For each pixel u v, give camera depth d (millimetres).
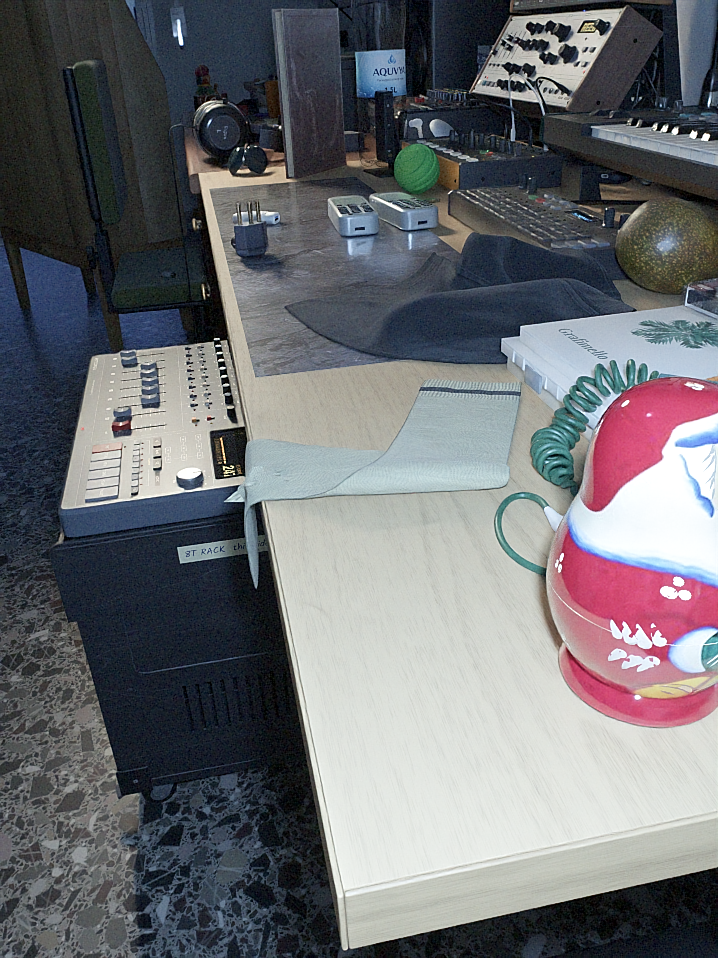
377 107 1290
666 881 1024
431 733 269
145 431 1052
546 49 1230
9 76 2692
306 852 1086
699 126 839
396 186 1216
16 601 1614
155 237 2813
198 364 1261
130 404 1134
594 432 249
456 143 1310
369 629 318
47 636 1513
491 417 478
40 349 2967
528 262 667
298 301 712
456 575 346
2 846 1117
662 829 234
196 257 2313
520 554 357
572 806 241
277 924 1000
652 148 820
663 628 237
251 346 614
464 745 264
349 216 917
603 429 242
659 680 249
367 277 771
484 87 1404
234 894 1038
